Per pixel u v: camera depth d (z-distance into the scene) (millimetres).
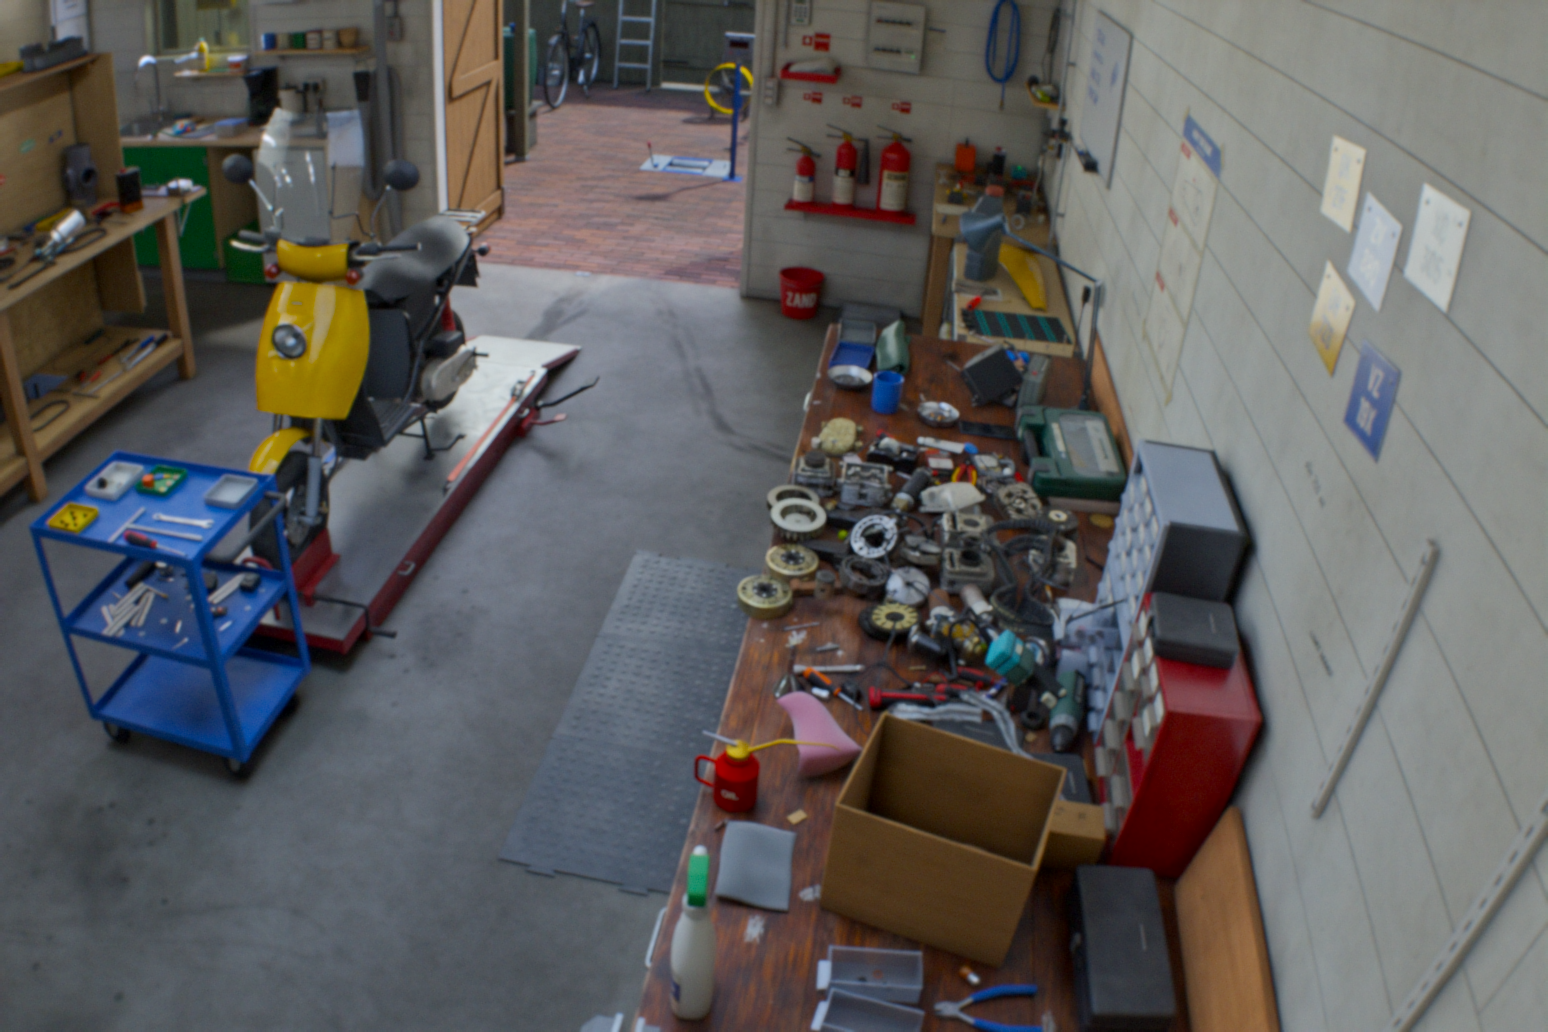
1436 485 1111
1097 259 3625
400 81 6019
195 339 5560
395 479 4107
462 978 2503
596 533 4182
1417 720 1078
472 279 4588
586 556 4051
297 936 2552
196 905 2588
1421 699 1077
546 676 3476
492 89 6815
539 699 3383
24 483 4096
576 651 3590
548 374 5332
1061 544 2484
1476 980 825
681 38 11383
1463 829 925
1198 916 1577
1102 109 3685
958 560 2402
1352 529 1349
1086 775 1934
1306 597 1486
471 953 2569
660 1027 1472
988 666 2196
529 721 3297
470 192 6809
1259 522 1742
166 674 3138
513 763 3142
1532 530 884
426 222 4188
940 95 5553
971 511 2604
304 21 5910
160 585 2992
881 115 5668
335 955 2518
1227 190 2110
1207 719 1554
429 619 3683
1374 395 1312
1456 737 980
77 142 4684
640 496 4423
